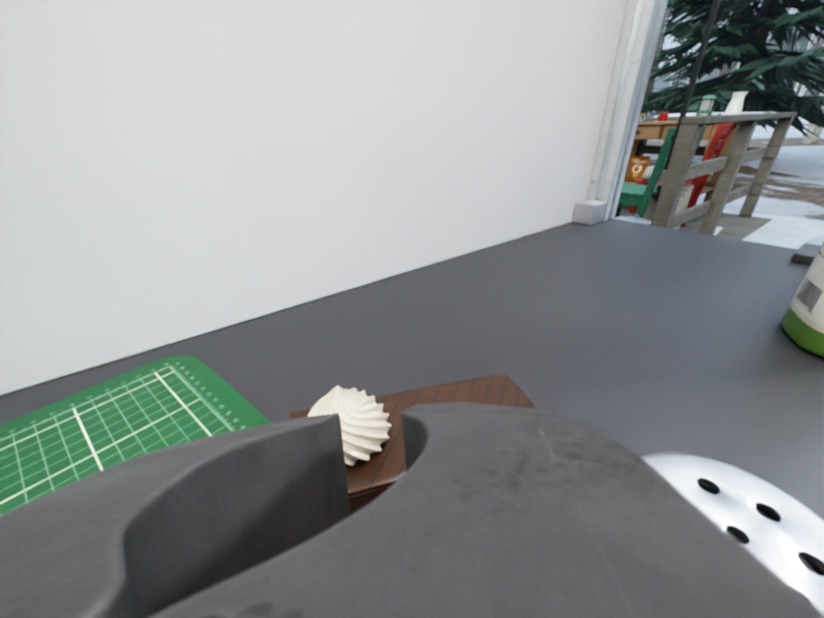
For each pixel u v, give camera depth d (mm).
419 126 384
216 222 301
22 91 213
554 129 520
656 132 3408
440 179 427
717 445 198
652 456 80
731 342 287
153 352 303
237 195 303
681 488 72
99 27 222
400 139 376
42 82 216
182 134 266
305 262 363
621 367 263
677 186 2064
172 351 304
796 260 432
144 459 52
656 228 587
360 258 401
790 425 209
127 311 286
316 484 73
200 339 320
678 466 77
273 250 338
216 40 258
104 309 277
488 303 364
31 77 213
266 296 351
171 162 268
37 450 209
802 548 62
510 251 508
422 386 252
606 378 253
